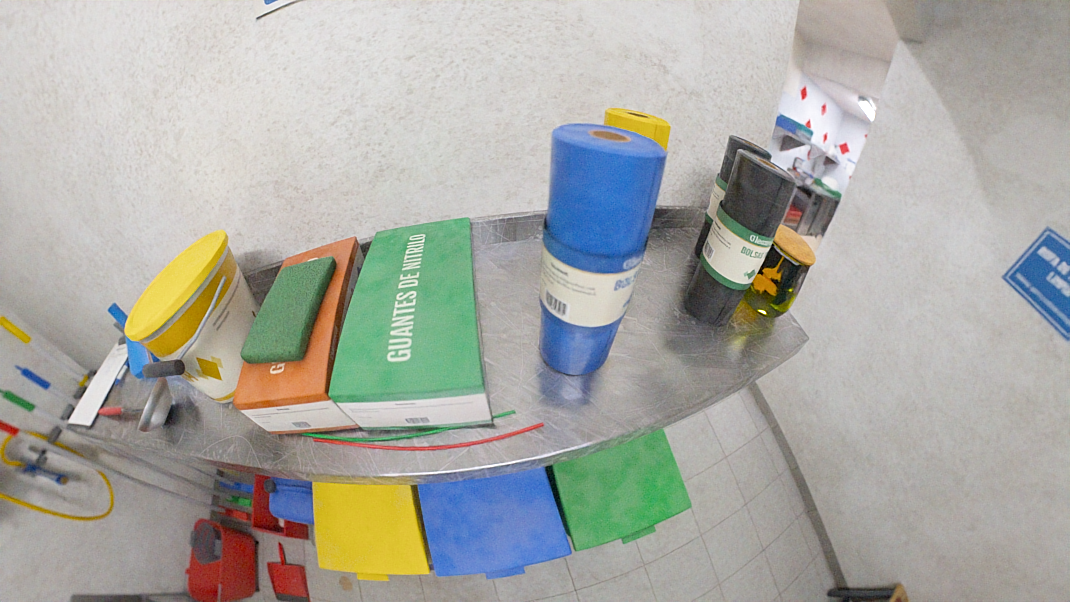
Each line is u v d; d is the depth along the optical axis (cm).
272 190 25.4
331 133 24.3
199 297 14.0
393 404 18.4
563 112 30.8
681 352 28.6
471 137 30.7
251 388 15.4
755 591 58.7
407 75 22.9
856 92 120.1
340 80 20.3
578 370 26.0
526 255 39.2
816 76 158.2
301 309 20.2
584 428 23.1
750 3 17.9
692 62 26.6
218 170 19.1
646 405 24.4
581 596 75.9
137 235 14.8
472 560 50.2
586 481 67.5
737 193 21.5
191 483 45.9
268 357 16.8
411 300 23.7
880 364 56.8
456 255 28.1
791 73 176.7
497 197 37.4
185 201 18.3
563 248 17.7
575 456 23.7
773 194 18.5
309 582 59.5
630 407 24.4
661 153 13.7
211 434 15.8
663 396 25.0
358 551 45.8
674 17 21.5
